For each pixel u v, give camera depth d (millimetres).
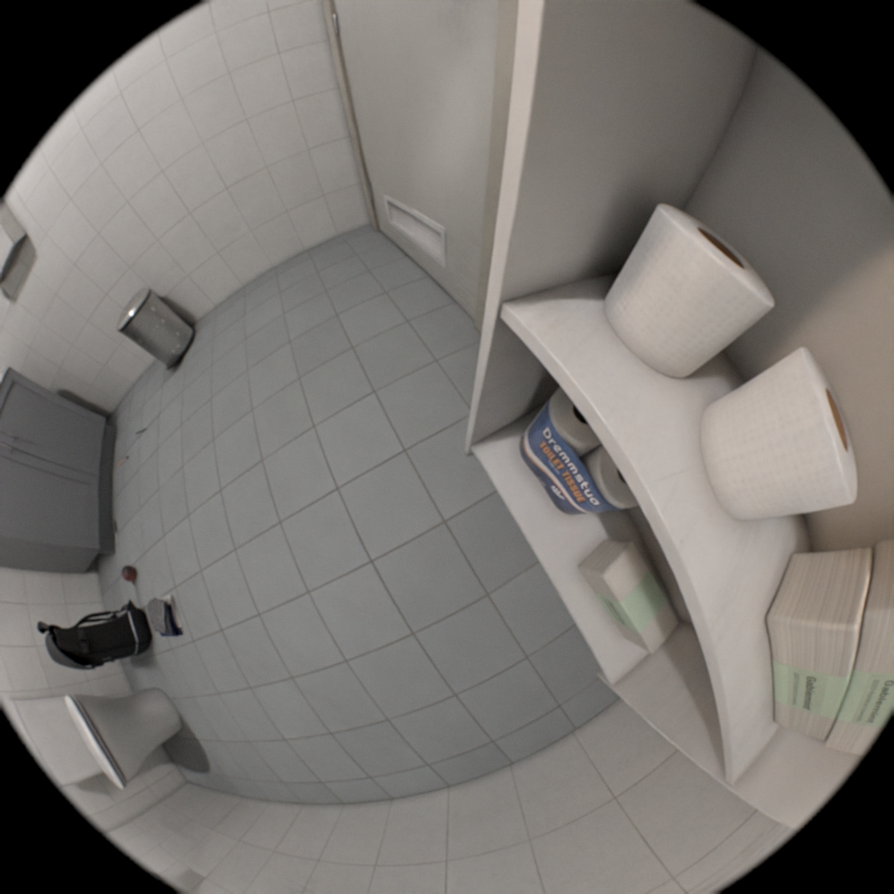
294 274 872
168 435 647
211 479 592
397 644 473
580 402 153
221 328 800
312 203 733
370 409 643
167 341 653
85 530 346
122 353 589
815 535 89
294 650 457
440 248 633
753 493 89
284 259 910
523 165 71
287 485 586
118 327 413
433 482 584
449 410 637
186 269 597
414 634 483
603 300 174
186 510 561
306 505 570
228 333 783
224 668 415
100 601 378
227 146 277
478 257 503
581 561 448
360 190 788
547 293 174
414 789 318
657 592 330
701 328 99
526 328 163
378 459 602
